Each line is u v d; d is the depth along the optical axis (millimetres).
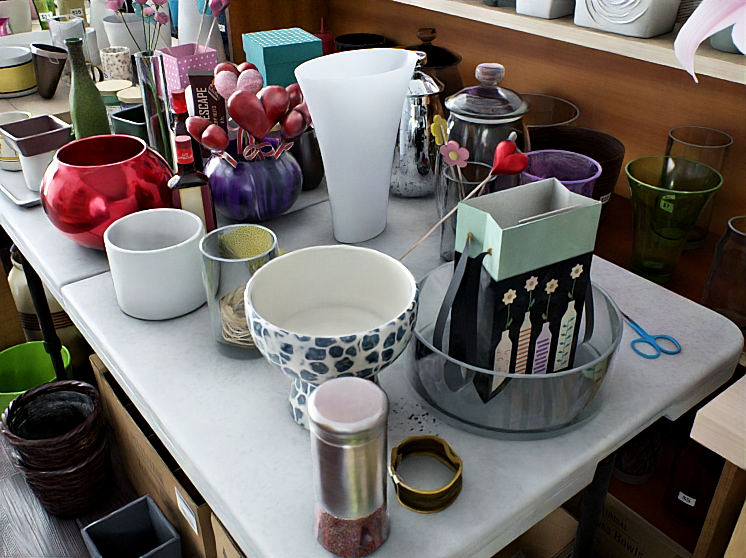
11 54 1617
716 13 501
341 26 1898
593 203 674
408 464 664
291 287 732
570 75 1376
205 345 821
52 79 1531
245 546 625
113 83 1418
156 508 1310
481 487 640
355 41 1780
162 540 1334
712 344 818
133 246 909
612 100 1320
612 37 954
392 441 689
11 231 1106
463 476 651
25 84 1568
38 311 1490
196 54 1333
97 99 1268
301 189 1078
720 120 1172
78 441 1446
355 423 510
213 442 689
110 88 1390
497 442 688
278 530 602
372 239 1034
